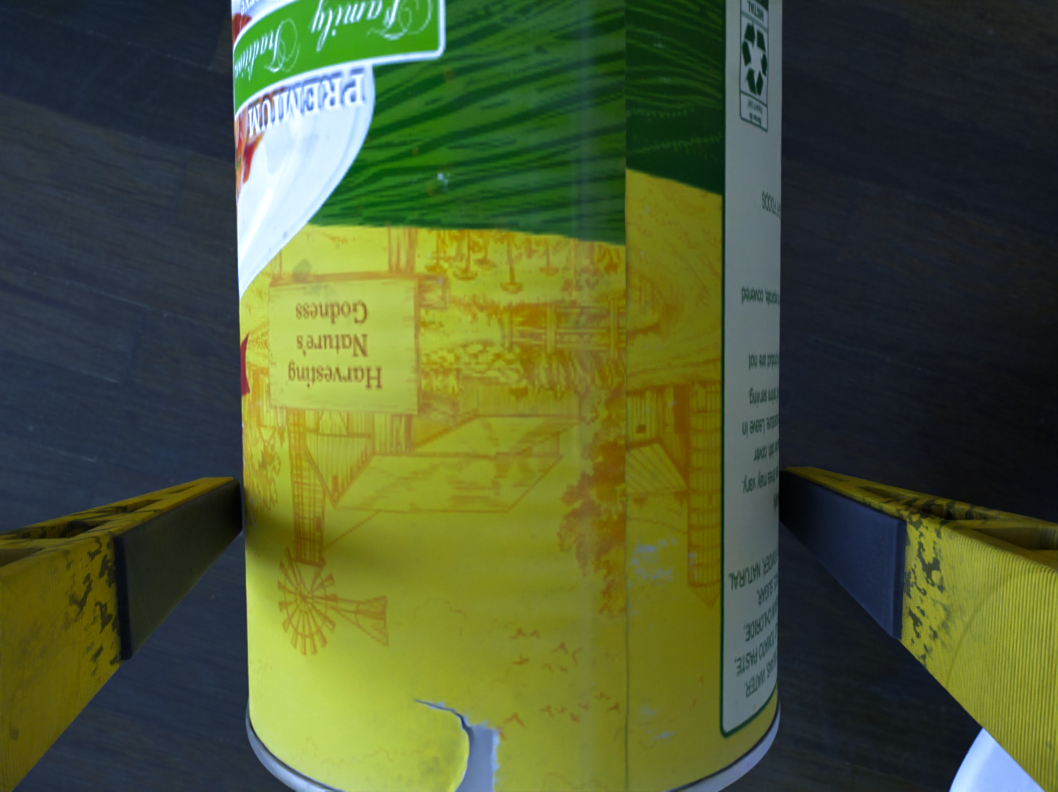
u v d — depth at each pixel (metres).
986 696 0.065
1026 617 0.060
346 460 0.083
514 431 0.079
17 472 0.153
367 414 0.082
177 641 0.155
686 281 0.084
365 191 0.081
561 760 0.081
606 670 0.082
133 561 0.076
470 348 0.079
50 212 0.151
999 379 0.153
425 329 0.080
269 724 0.094
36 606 0.062
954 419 0.154
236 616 0.155
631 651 0.083
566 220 0.079
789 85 0.151
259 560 0.095
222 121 0.150
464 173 0.078
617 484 0.081
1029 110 0.151
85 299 0.152
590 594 0.081
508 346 0.079
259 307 0.092
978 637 0.066
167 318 0.152
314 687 0.087
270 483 0.092
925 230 0.152
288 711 0.091
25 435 0.153
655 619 0.084
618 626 0.082
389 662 0.083
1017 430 0.154
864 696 0.156
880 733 0.156
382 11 0.079
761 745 0.096
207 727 0.156
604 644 0.082
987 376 0.153
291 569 0.089
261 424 0.093
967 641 0.068
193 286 0.152
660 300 0.082
